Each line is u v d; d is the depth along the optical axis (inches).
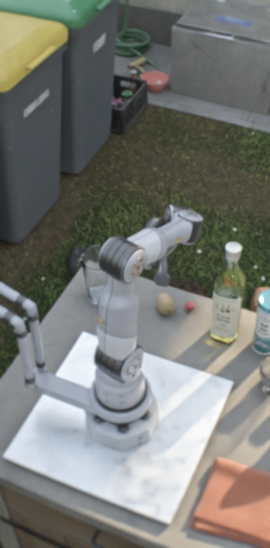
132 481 53.99
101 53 128.52
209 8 155.93
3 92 100.76
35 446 56.30
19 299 53.00
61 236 125.85
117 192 134.77
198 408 59.10
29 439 56.78
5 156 109.67
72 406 59.27
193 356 63.86
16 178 113.90
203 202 132.53
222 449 56.65
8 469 55.20
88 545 59.61
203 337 65.48
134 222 128.51
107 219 128.45
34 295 115.44
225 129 150.05
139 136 148.21
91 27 120.67
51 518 59.03
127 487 53.59
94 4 117.69
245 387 61.25
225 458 56.02
